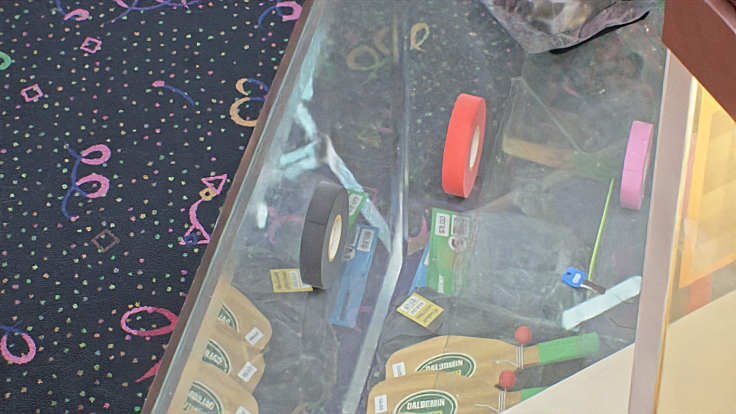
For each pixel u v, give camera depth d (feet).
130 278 11.720
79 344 11.392
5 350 11.365
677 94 4.914
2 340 11.413
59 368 11.278
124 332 11.450
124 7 13.294
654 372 5.452
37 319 11.515
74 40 13.082
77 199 12.140
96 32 13.132
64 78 12.844
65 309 11.564
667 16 4.823
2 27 13.167
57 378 11.230
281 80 7.942
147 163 12.340
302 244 7.017
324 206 7.023
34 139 12.480
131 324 11.489
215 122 12.575
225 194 12.164
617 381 6.782
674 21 4.801
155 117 12.606
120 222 12.014
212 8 13.286
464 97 7.391
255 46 13.039
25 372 11.259
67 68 12.906
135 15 13.242
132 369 11.271
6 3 13.324
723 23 4.613
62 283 11.696
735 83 4.643
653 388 5.485
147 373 11.252
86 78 12.843
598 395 6.743
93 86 12.794
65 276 11.731
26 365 11.292
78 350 11.363
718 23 4.632
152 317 11.523
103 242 11.908
